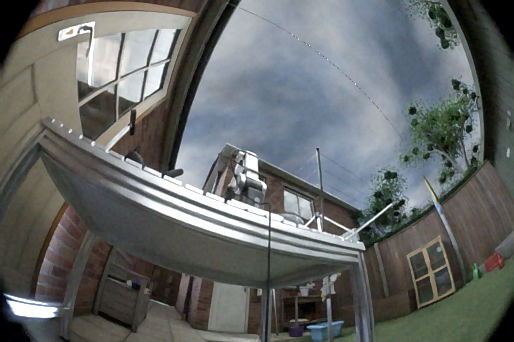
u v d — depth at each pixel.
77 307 0.460
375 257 3.180
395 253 2.748
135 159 0.540
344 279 3.652
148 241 0.580
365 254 3.476
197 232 0.330
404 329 0.852
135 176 0.286
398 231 3.178
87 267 0.722
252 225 0.377
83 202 0.425
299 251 0.395
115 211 0.421
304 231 0.434
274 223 0.400
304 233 0.429
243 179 0.525
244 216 0.370
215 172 6.051
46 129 0.176
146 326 1.195
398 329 0.951
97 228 0.593
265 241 0.367
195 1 0.734
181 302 4.100
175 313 3.454
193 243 0.512
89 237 0.537
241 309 2.745
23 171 0.108
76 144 0.225
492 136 0.414
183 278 5.461
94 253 0.850
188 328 1.916
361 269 0.464
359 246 0.521
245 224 0.370
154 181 0.304
